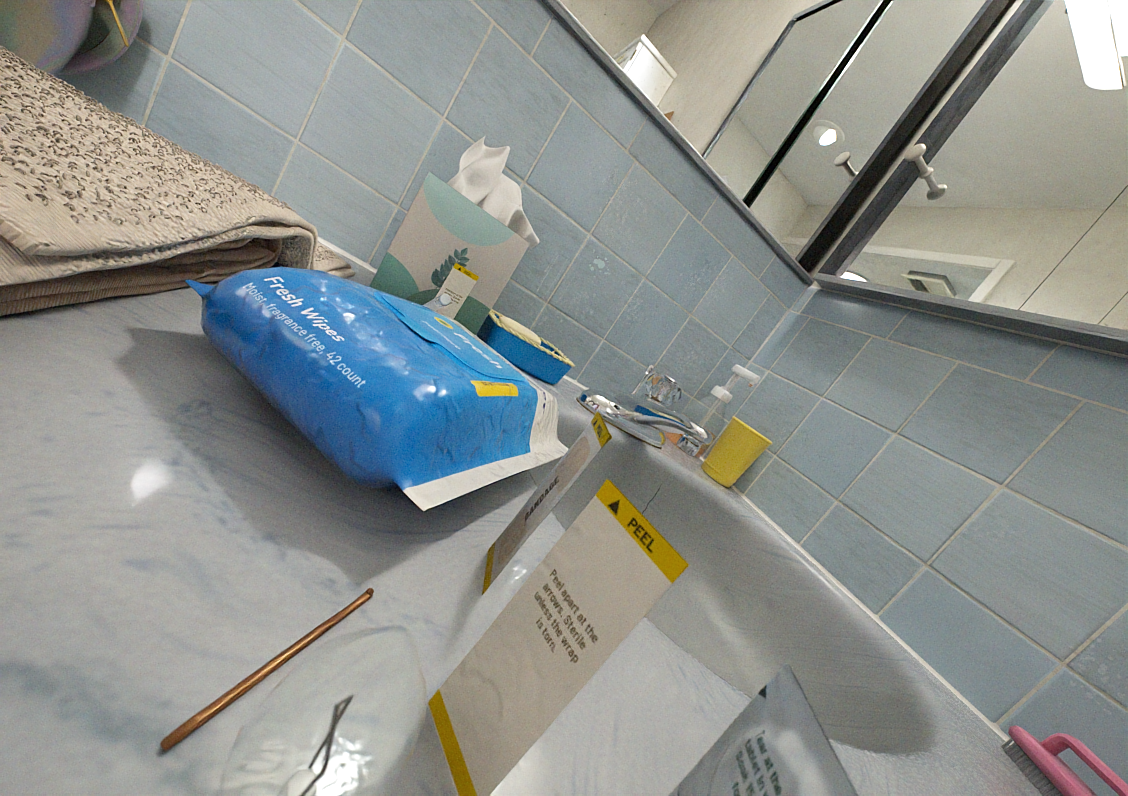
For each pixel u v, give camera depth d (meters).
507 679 0.093
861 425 0.554
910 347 0.547
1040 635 0.365
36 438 0.104
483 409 0.174
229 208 0.197
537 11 0.449
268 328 0.142
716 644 0.487
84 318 0.150
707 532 0.570
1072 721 0.335
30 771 0.062
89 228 0.133
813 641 0.465
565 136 0.507
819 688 0.429
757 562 0.543
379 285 0.399
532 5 0.446
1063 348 0.431
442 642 0.122
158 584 0.093
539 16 0.451
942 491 0.459
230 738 0.078
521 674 0.091
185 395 0.147
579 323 0.614
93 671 0.075
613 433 0.515
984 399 0.464
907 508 0.477
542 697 0.087
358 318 0.159
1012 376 0.453
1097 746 0.322
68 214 0.130
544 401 0.244
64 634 0.077
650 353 0.673
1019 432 0.430
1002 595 0.392
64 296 0.145
